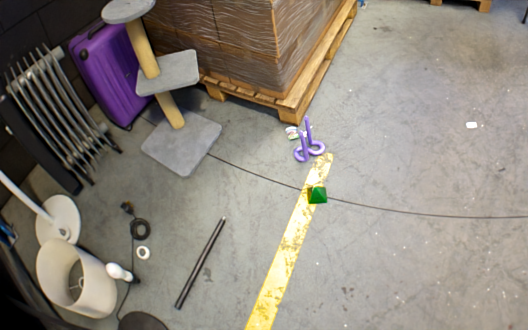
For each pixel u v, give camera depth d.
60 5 0.793
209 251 0.587
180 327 0.278
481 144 1.171
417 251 0.713
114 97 0.858
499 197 0.902
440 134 1.235
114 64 0.876
